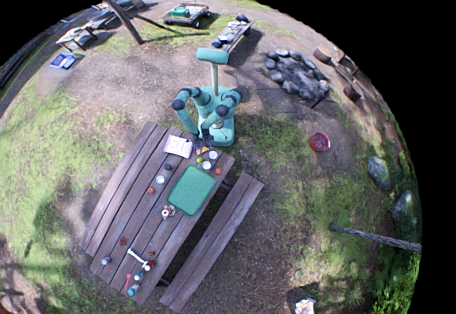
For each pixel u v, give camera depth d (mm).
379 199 2557
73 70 3079
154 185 2338
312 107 2575
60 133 3225
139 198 2373
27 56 3225
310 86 2550
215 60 1146
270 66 2502
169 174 2305
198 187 2276
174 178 2302
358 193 2643
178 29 2721
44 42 3101
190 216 2294
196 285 2714
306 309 2492
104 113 3085
